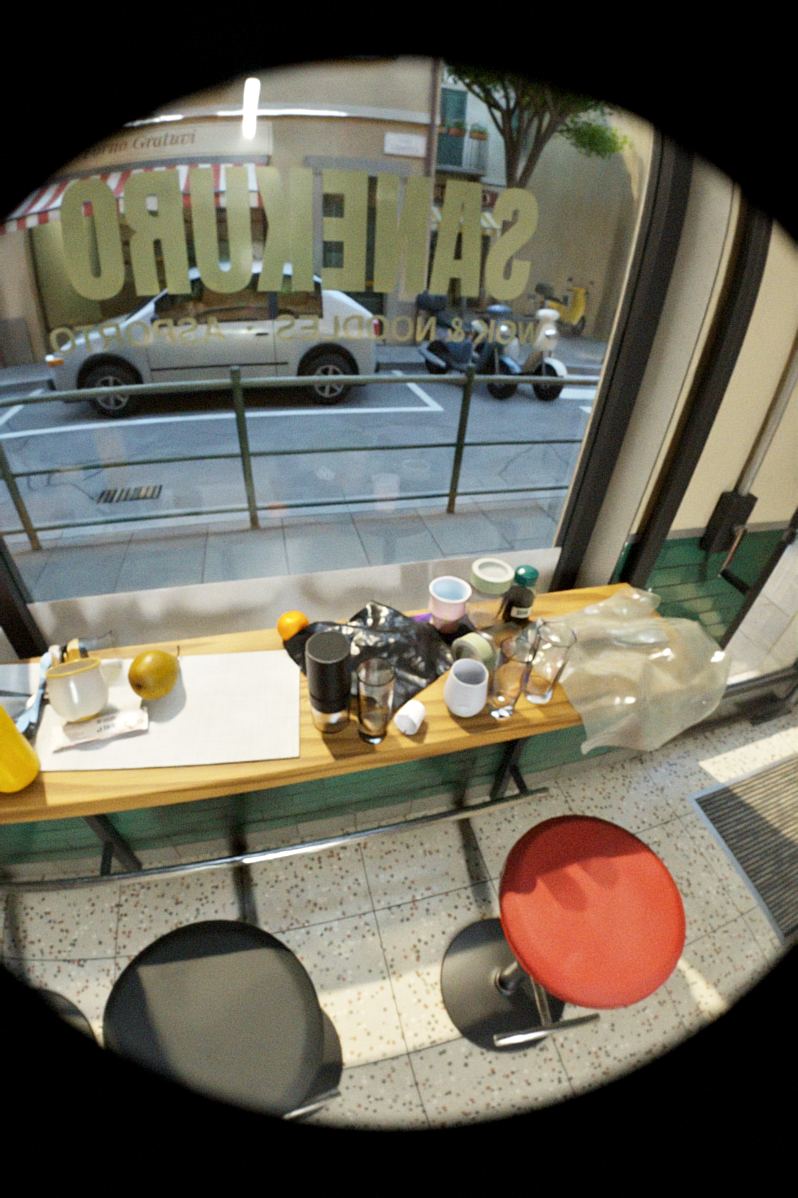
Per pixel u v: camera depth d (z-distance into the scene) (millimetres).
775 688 1996
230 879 1435
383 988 1219
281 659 836
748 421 951
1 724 552
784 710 2086
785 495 1135
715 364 812
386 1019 1155
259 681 793
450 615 881
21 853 1268
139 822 1291
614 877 791
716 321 787
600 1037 1104
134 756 663
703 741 1943
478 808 1401
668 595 1250
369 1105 971
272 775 667
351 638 850
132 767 651
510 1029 1124
